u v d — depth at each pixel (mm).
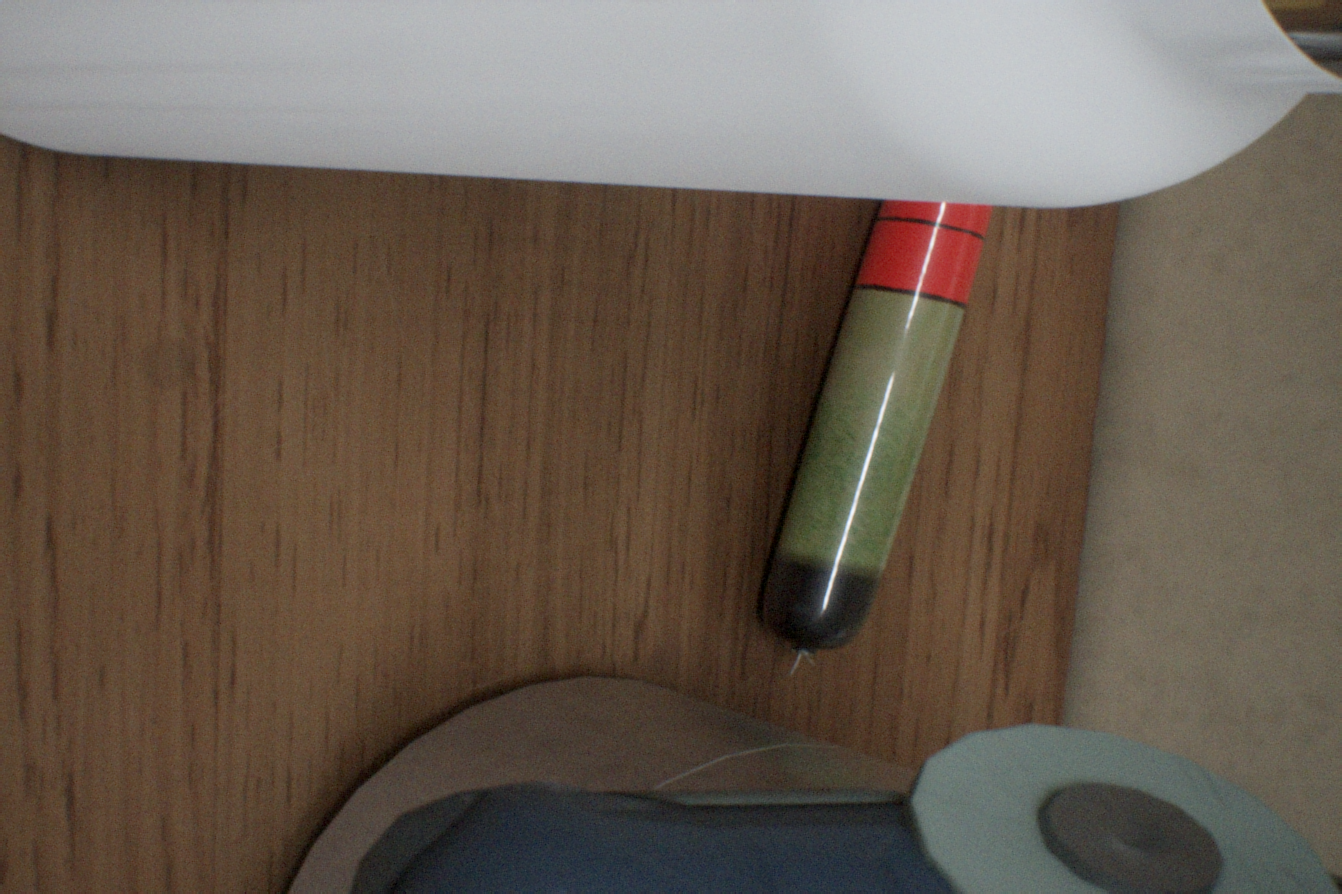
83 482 331
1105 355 499
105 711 342
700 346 411
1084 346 489
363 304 358
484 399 379
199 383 341
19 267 317
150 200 329
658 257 399
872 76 160
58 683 335
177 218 332
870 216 434
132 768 347
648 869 50
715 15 166
